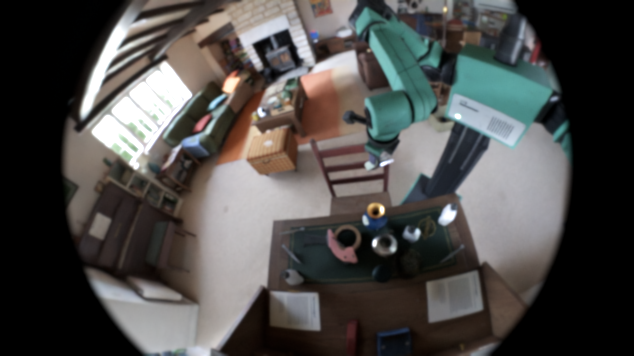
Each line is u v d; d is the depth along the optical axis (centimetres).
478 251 86.3
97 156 113.2
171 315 88.4
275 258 64.6
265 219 165.9
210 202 206.7
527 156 102.2
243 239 158.5
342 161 180.4
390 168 157.3
